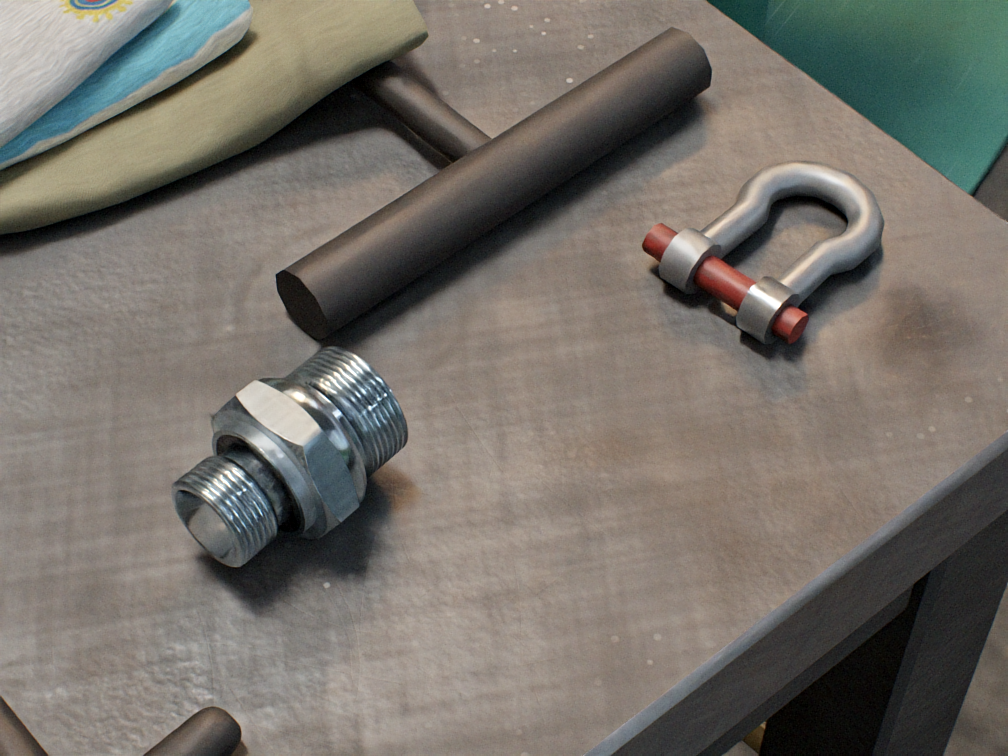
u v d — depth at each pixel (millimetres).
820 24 1581
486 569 529
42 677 506
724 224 590
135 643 513
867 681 694
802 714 742
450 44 654
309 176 616
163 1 603
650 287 591
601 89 611
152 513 538
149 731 498
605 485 547
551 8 666
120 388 564
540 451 554
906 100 1530
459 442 555
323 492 508
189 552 530
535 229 605
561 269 595
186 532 534
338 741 497
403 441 531
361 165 620
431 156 623
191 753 481
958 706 744
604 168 621
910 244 604
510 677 509
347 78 615
